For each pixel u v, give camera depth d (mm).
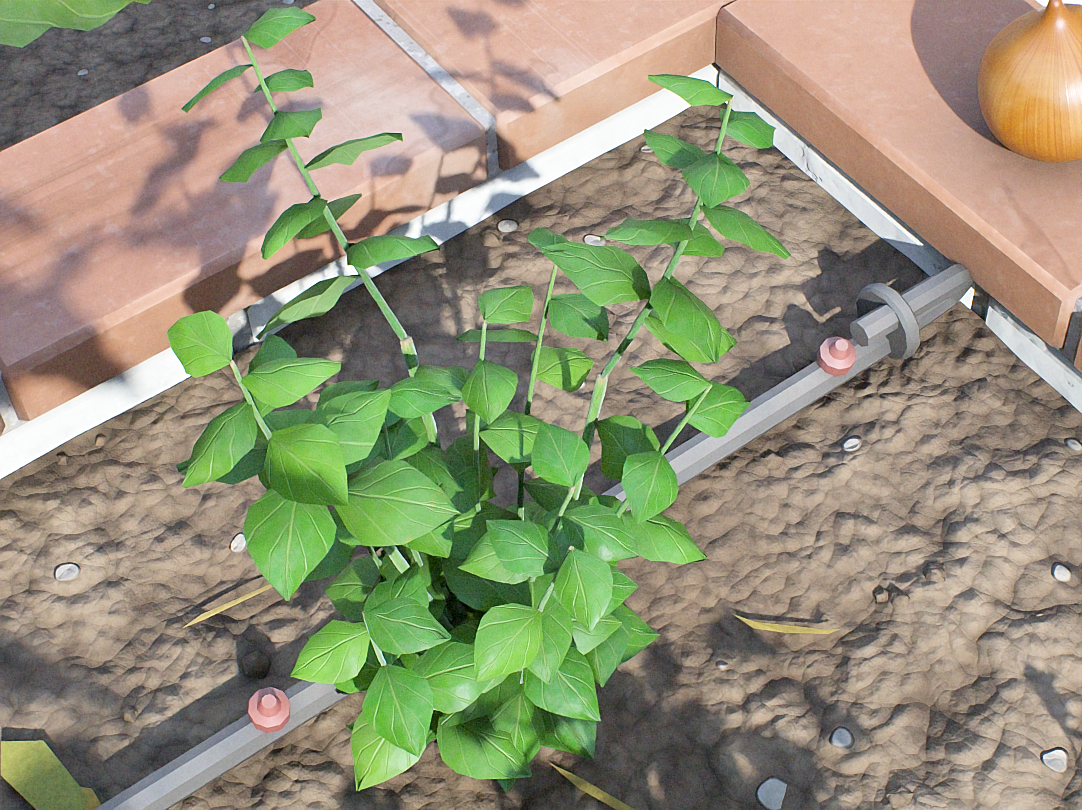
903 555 855
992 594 837
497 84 958
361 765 708
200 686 830
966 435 890
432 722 761
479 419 716
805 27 975
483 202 983
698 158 660
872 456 887
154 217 910
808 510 871
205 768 783
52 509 892
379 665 677
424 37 981
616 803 779
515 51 972
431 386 684
